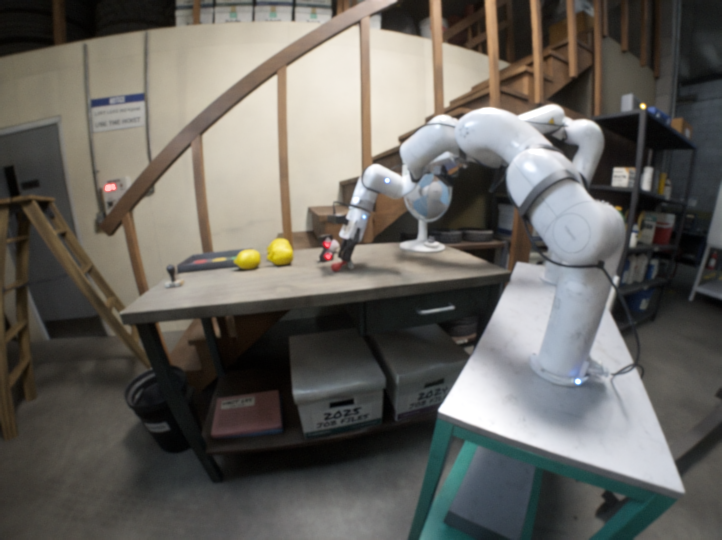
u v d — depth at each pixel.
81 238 1.645
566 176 0.282
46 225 0.871
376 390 0.942
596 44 1.290
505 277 0.864
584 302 0.344
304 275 0.855
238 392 1.168
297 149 1.970
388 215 1.367
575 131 0.649
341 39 1.733
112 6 1.283
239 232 2.057
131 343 1.278
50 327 1.748
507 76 1.412
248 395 1.102
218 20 1.531
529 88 1.321
